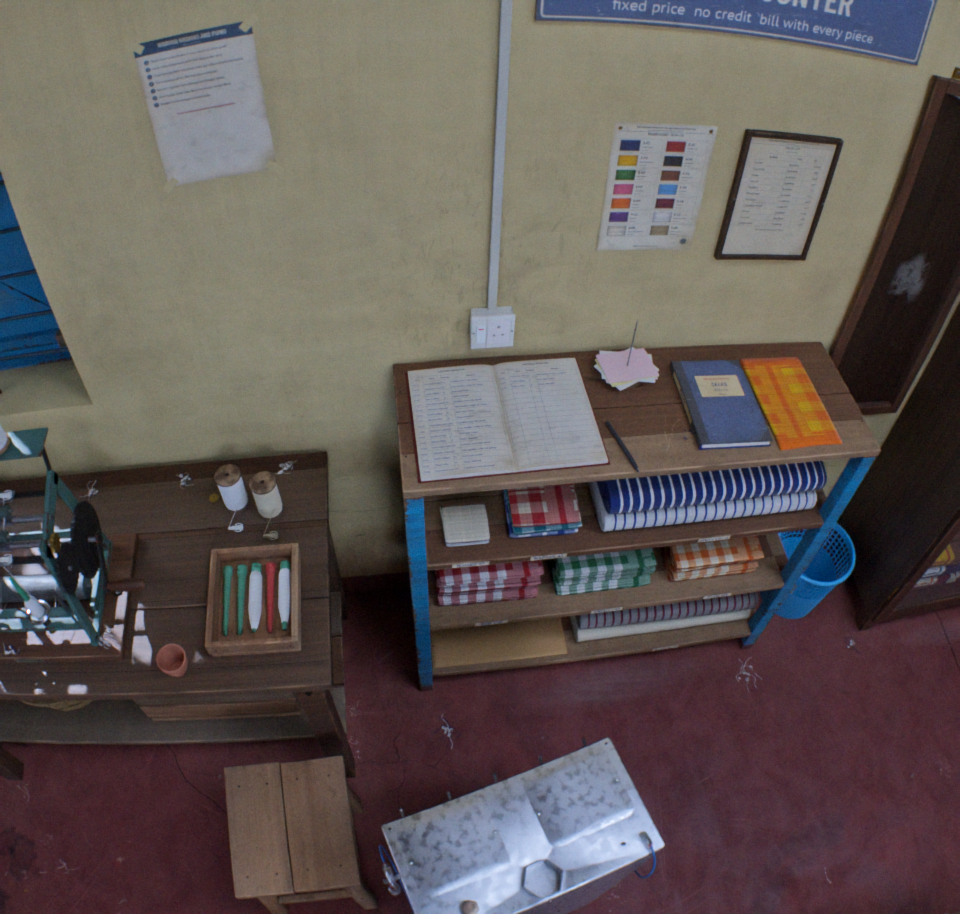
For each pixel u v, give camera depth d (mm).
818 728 2199
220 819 2014
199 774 2096
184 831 1982
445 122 1287
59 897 1808
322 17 1099
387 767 2138
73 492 1812
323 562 1708
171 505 1795
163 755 2124
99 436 1789
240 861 1545
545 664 2241
